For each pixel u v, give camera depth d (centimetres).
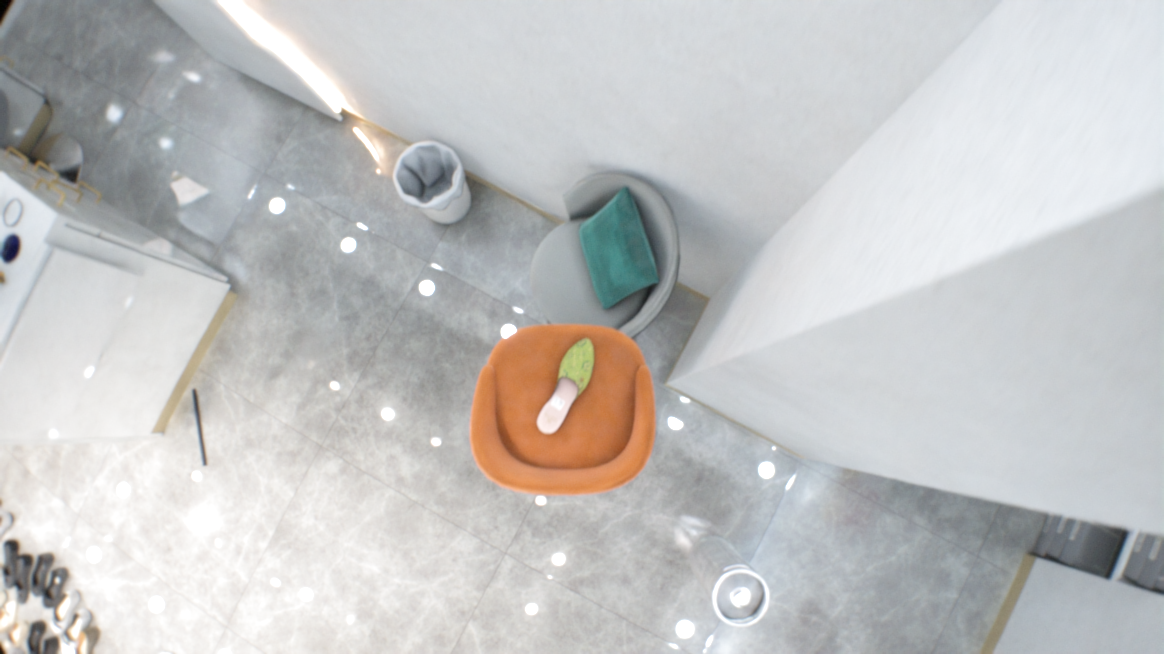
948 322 45.4
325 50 169.6
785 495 210.6
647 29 88.8
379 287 220.0
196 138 228.1
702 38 84.3
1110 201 24.6
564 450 137.0
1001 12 51.8
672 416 214.2
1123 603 155.0
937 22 60.4
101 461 210.4
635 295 162.3
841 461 163.2
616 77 106.5
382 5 123.9
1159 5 25.1
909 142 63.3
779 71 82.6
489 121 159.9
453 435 212.9
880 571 207.0
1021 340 41.3
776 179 111.8
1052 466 65.0
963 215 40.5
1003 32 48.9
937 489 211.0
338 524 208.4
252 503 209.0
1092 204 25.9
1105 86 28.7
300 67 193.1
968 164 43.8
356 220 223.5
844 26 68.3
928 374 59.2
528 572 206.7
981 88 48.4
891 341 56.1
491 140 173.9
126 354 176.3
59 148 225.5
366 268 221.0
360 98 199.7
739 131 102.8
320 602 204.6
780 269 103.7
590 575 206.6
